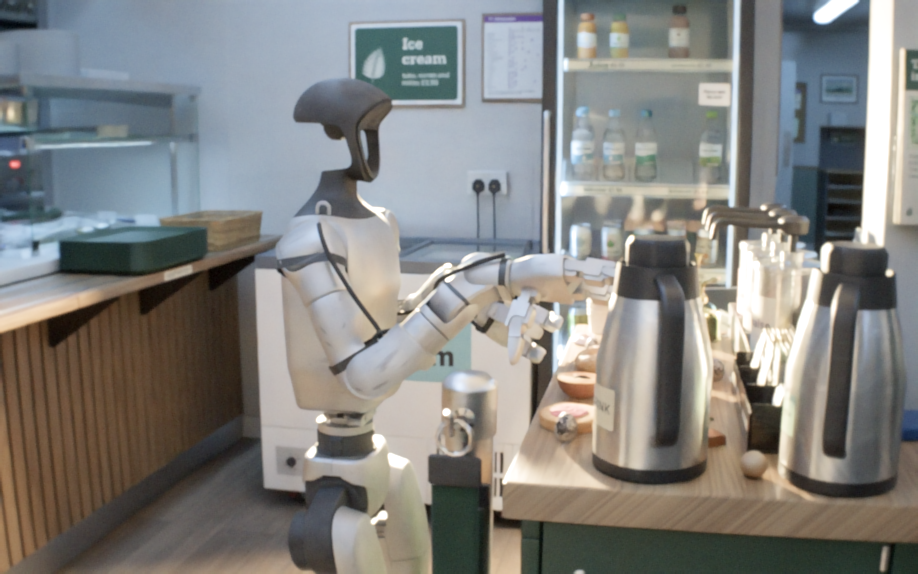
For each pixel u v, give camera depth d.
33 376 2.456
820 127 9.697
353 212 1.326
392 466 1.524
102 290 2.299
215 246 3.010
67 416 2.613
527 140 3.395
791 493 0.884
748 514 0.880
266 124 3.594
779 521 0.874
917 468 0.941
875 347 0.849
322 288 1.192
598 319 1.604
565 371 1.358
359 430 1.392
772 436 0.995
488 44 3.357
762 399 1.075
